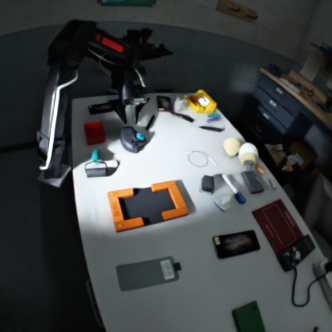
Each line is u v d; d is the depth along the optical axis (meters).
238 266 0.466
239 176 0.706
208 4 1.186
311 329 0.311
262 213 0.598
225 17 1.309
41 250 1.061
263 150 1.480
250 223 0.570
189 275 0.436
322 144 1.791
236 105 2.217
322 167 1.629
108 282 0.391
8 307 0.711
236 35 1.478
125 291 0.384
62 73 0.378
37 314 0.758
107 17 1.073
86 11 0.982
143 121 0.830
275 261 0.484
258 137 2.092
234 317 0.362
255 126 2.106
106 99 0.908
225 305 0.386
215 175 0.688
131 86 0.621
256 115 2.059
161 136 0.781
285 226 0.573
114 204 0.520
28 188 1.350
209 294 0.405
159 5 1.113
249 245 0.507
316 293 0.401
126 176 0.617
